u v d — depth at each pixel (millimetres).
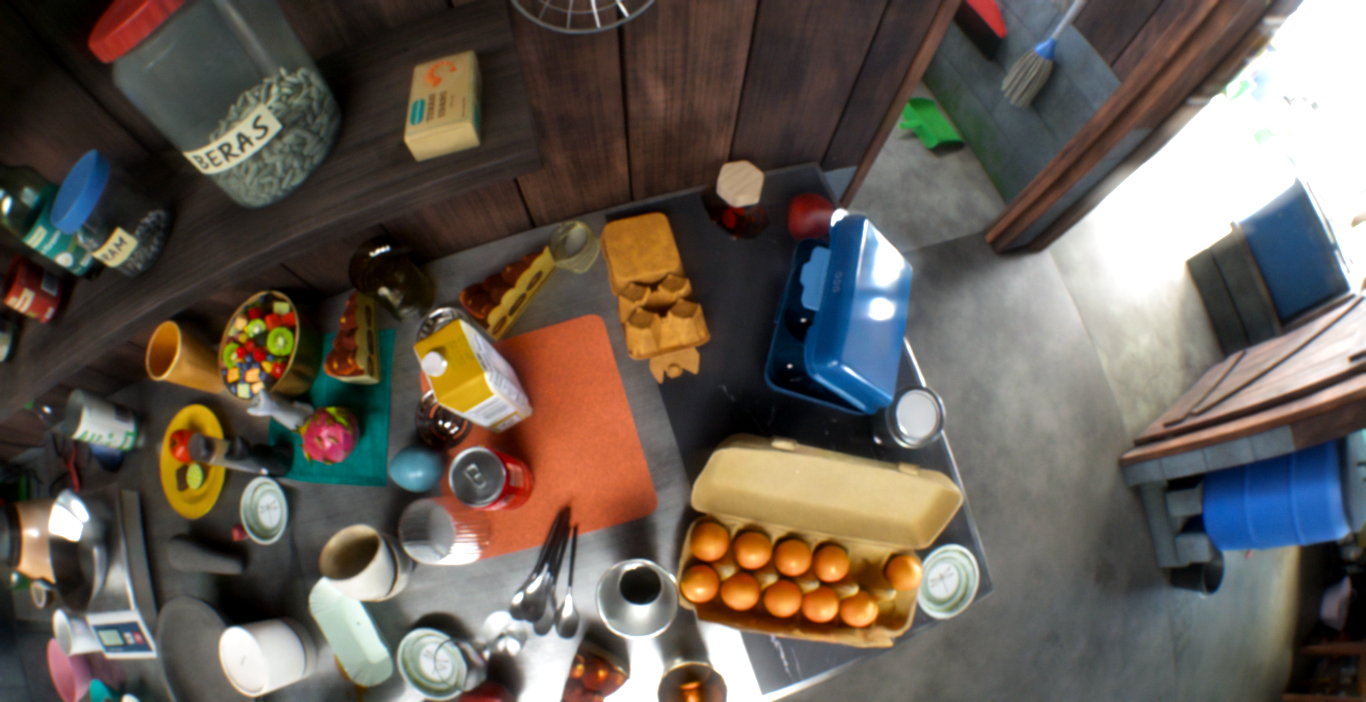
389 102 308
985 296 1581
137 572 460
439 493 581
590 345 647
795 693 1172
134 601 424
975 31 1442
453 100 275
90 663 402
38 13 114
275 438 589
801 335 658
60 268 263
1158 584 1220
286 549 541
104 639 399
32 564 346
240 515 549
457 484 476
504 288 597
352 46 333
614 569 479
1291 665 936
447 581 546
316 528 555
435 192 292
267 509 549
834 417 625
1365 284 823
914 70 591
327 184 284
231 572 499
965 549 547
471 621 531
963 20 1471
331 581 419
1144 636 1156
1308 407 596
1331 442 558
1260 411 847
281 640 444
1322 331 762
